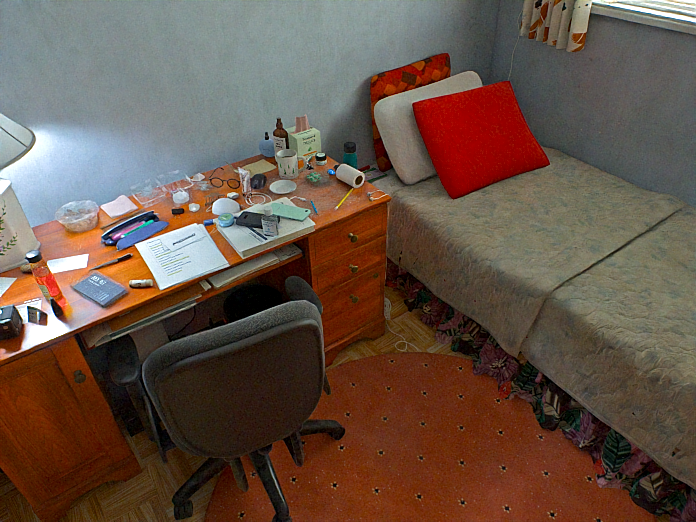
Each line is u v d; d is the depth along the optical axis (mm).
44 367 1464
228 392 1286
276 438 1438
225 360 1227
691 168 2349
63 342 1458
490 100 2533
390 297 2638
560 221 2249
